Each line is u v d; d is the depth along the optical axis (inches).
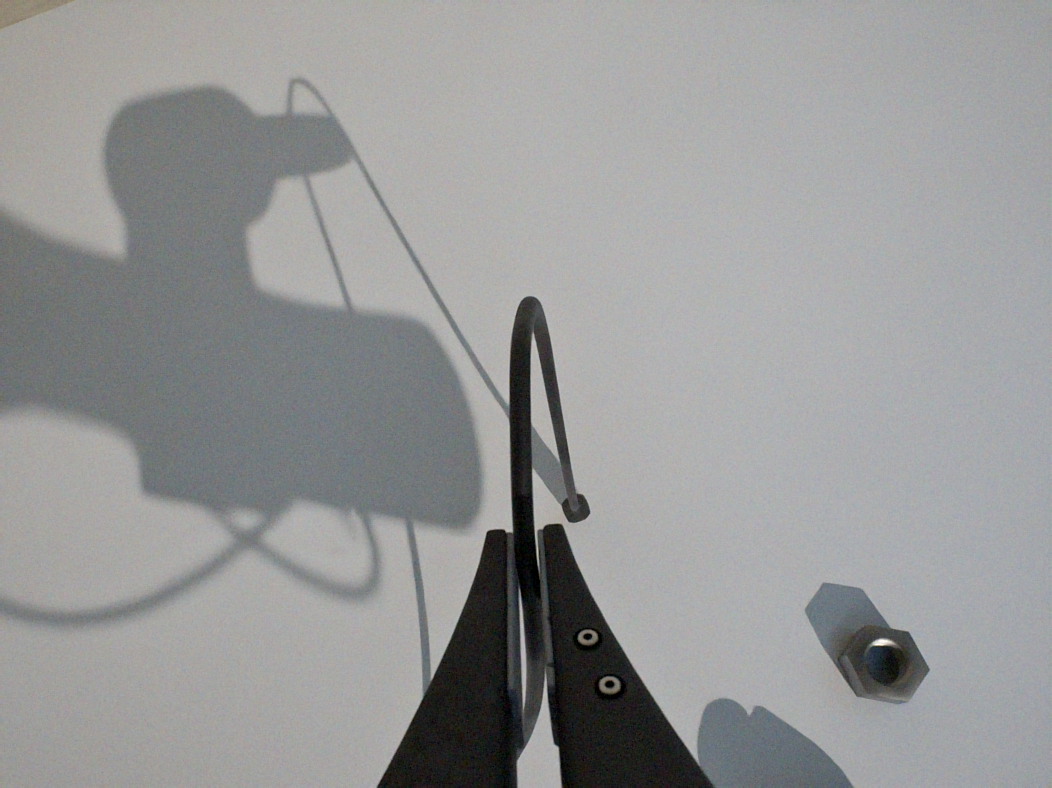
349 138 21.00
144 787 14.70
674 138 19.66
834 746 13.61
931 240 17.56
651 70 20.71
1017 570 14.45
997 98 18.98
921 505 15.15
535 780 13.95
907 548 14.85
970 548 14.71
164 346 18.88
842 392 16.31
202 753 14.83
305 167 20.75
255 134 21.48
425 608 15.47
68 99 23.00
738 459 15.98
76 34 24.21
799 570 14.92
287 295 19.07
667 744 3.77
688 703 14.18
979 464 15.35
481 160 20.12
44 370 19.01
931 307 16.87
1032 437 15.44
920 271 17.27
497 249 18.89
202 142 21.60
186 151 21.53
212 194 20.75
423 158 20.39
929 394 16.07
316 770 14.46
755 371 16.75
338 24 22.95
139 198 21.01
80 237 20.68
